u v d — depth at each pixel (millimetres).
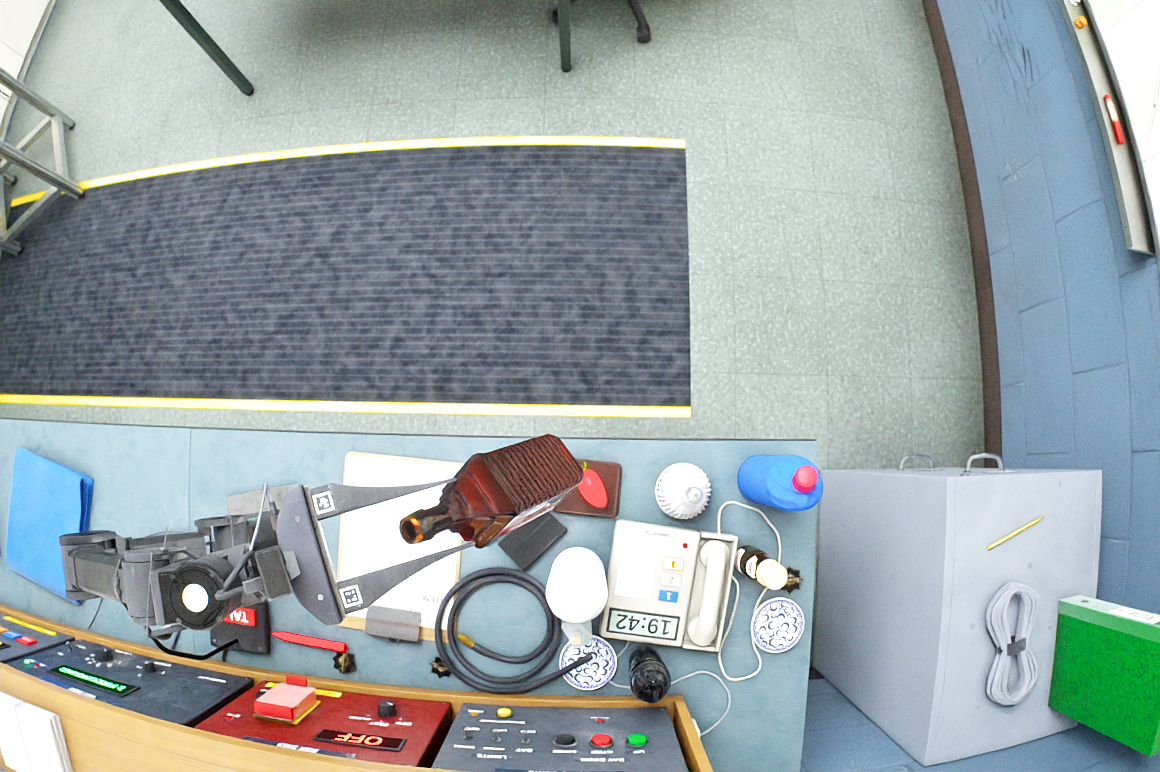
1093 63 1075
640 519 1039
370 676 1012
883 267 1860
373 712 903
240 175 1885
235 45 1939
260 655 1012
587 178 1880
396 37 1933
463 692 1002
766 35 1937
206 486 1040
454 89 1911
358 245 1860
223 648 939
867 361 1832
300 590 530
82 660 872
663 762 776
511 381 1822
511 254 1857
